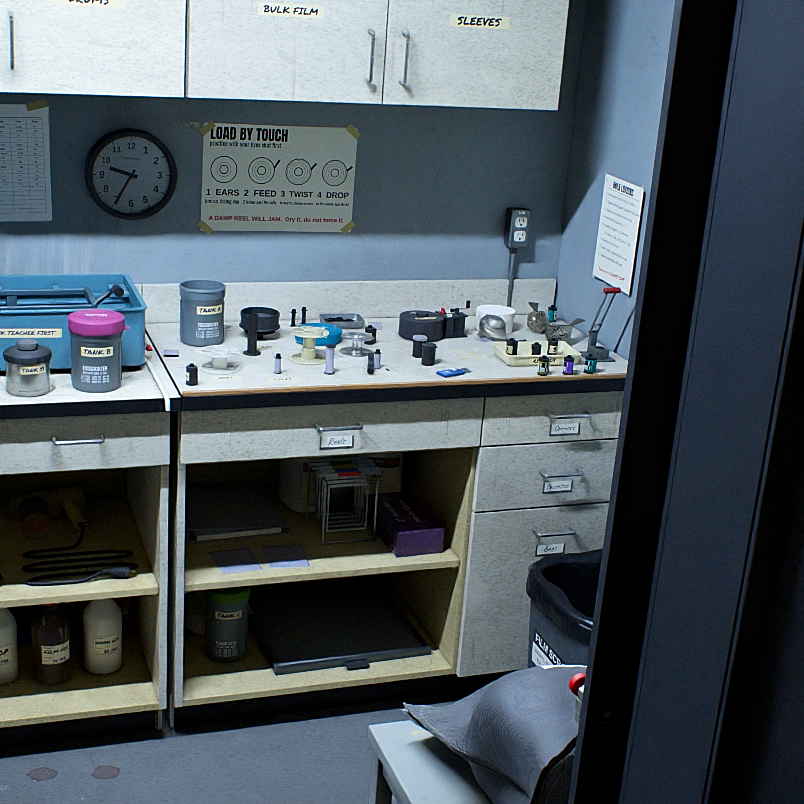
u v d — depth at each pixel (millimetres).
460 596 3226
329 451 2945
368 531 3325
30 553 3059
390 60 2952
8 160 3051
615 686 1269
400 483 3468
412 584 3548
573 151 3517
